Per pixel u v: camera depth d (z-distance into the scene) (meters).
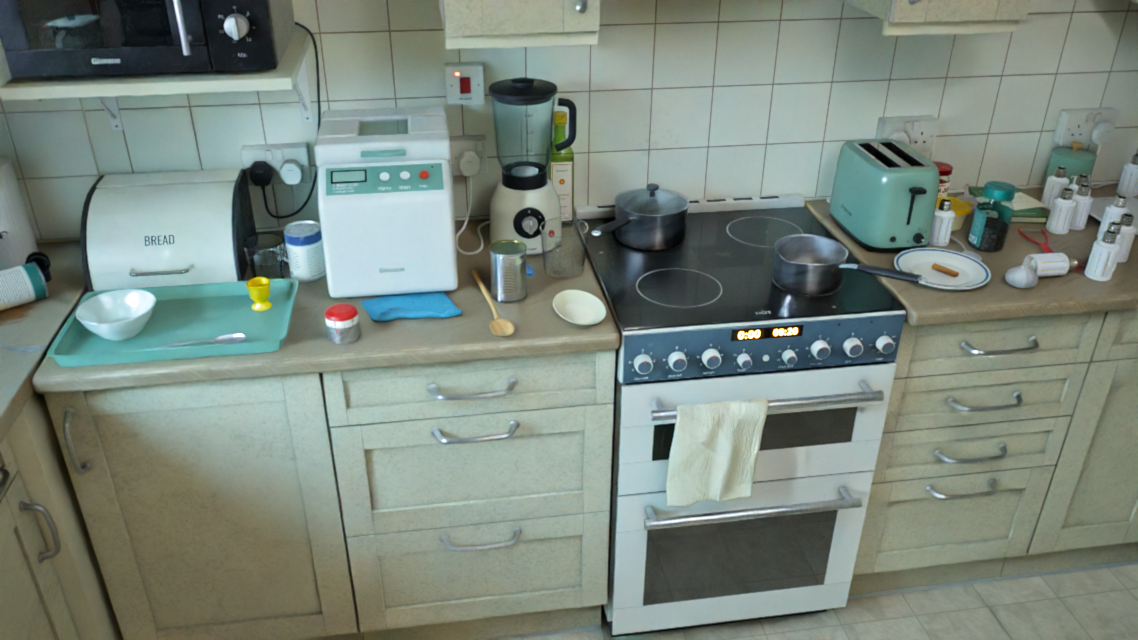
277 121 2.098
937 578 2.434
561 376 1.872
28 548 1.729
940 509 2.229
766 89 2.243
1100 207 2.326
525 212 2.038
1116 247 1.972
